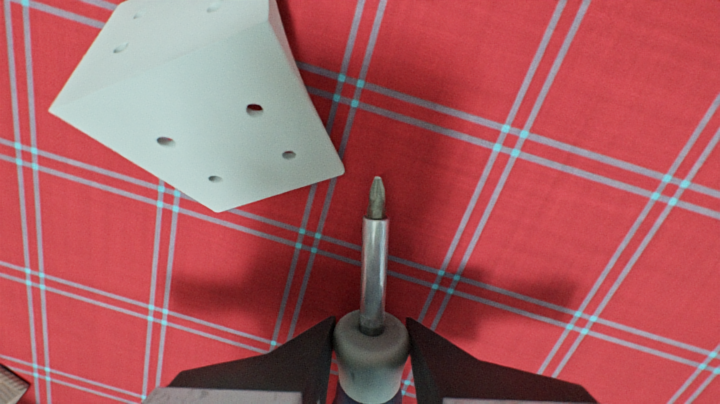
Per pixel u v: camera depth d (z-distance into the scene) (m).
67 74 0.106
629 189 0.103
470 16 0.091
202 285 0.129
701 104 0.094
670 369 0.124
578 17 0.089
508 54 0.093
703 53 0.089
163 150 0.081
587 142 0.100
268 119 0.077
